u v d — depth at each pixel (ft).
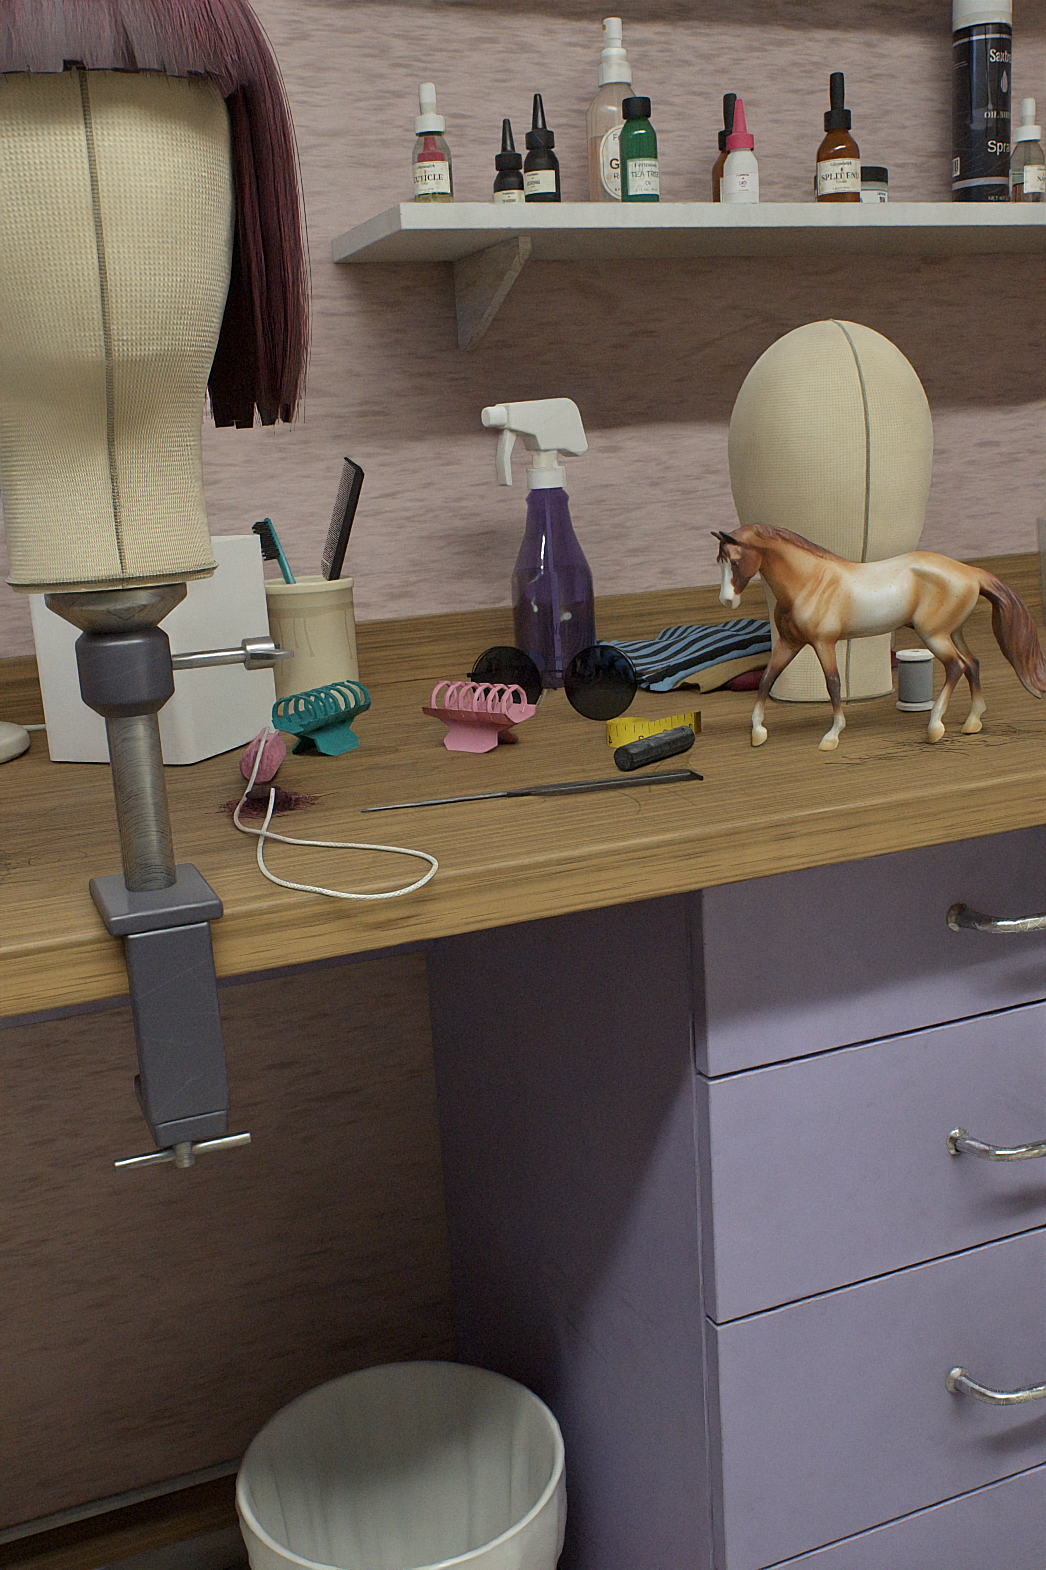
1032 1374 3.689
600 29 4.621
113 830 3.010
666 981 3.278
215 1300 4.903
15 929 2.397
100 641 2.318
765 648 4.290
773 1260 3.320
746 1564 3.451
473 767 3.390
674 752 3.364
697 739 3.546
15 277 2.014
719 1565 3.460
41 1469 4.782
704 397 4.979
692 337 4.923
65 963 2.350
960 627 3.363
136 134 1.998
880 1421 3.527
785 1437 3.426
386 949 4.757
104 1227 4.716
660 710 3.947
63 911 2.478
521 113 4.575
